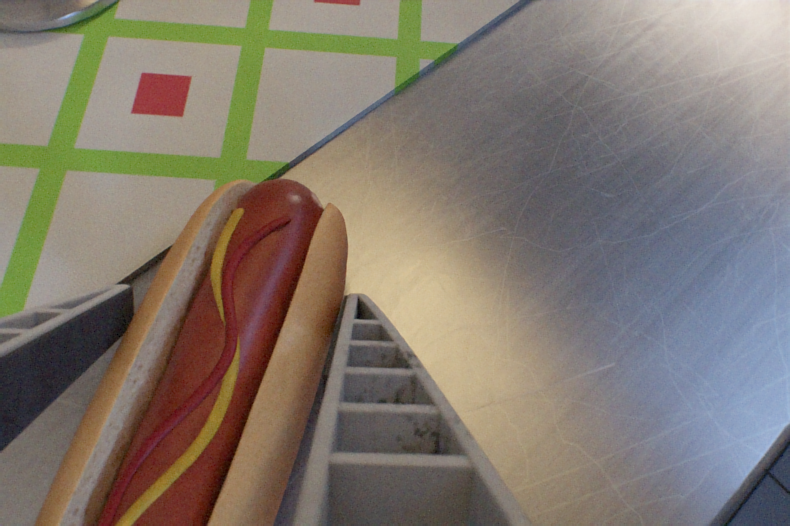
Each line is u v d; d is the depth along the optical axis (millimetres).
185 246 155
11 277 178
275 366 143
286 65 214
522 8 235
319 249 156
